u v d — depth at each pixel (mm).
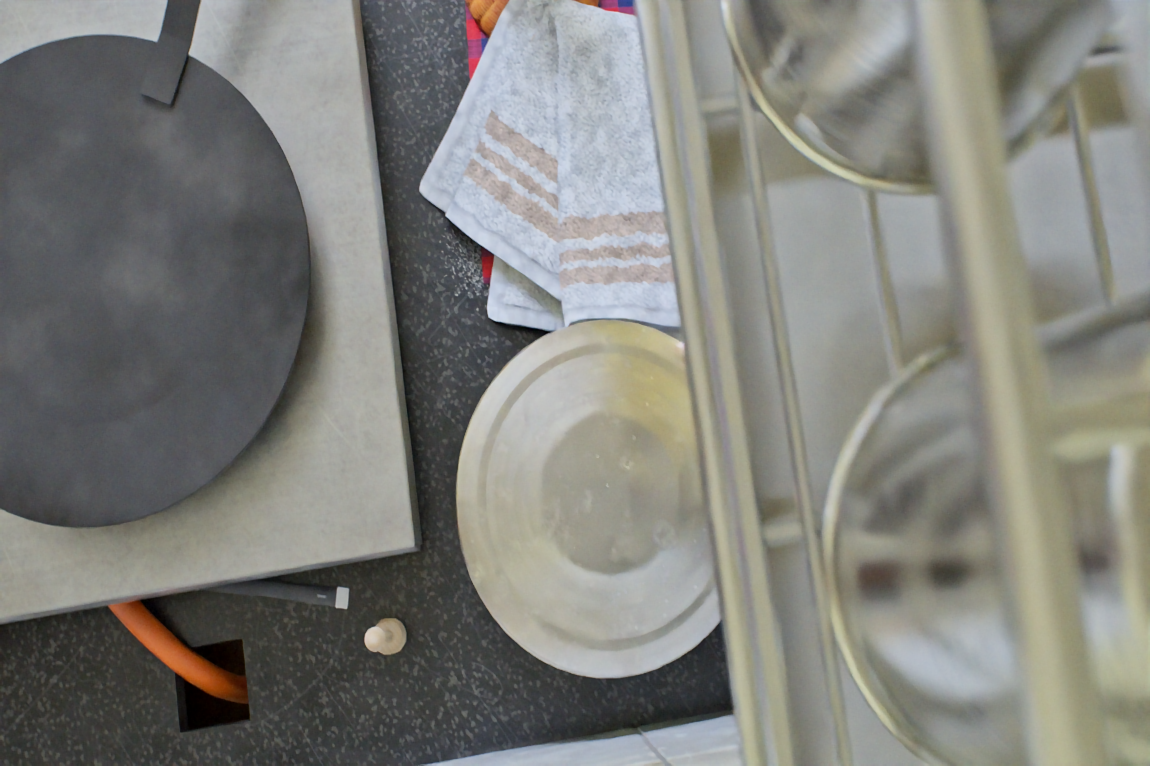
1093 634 154
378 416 826
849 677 283
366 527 818
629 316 871
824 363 291
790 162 297
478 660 890
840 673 283
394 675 888
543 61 909
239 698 919
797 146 256
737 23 258
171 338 786
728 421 219
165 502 770
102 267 790
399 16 944
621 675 818
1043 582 97
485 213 906
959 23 102
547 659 818
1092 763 95
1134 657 147
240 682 917
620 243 891
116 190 796
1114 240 296
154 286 789
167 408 780
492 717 886
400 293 920
